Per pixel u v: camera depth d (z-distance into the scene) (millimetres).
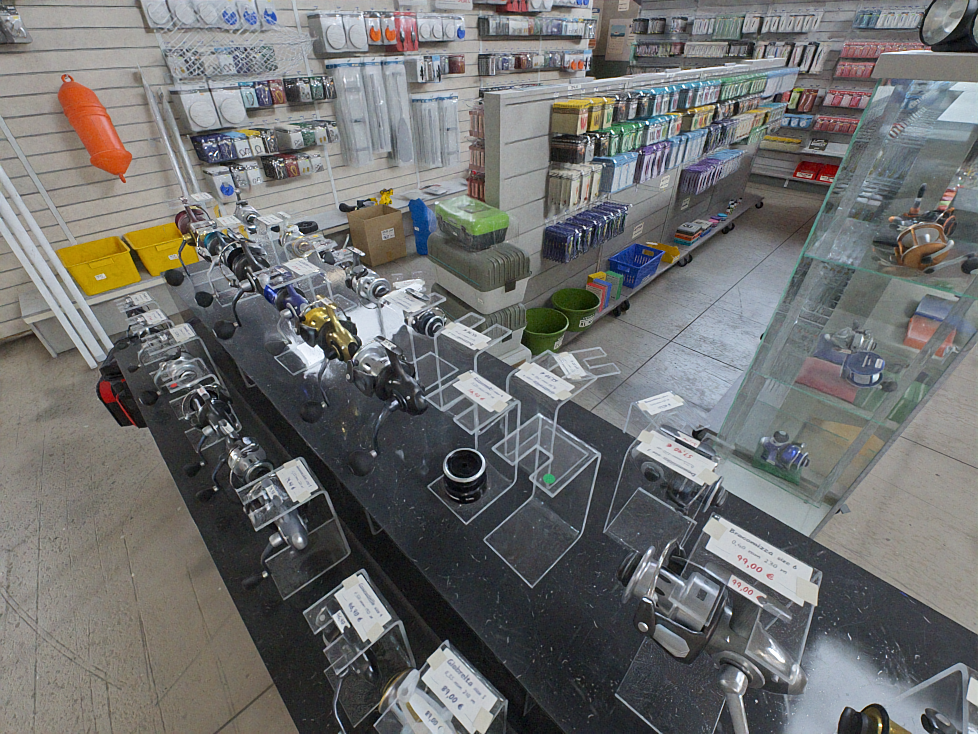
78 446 2042
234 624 1403
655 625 352
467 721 413
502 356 2014
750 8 5033
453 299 1995
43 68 2377
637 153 2364
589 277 2778
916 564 1525
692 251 3809
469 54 4251
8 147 2410
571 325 2512
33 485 1860
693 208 3863
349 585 537
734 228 4258
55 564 1571
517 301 1911
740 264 3580
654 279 3375
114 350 1527
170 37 2693
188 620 1414
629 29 7608
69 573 1543
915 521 1662
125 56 2588
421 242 3734
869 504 1727
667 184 3216
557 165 2134
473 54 4283
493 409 516
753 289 3222
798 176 5210
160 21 2555
